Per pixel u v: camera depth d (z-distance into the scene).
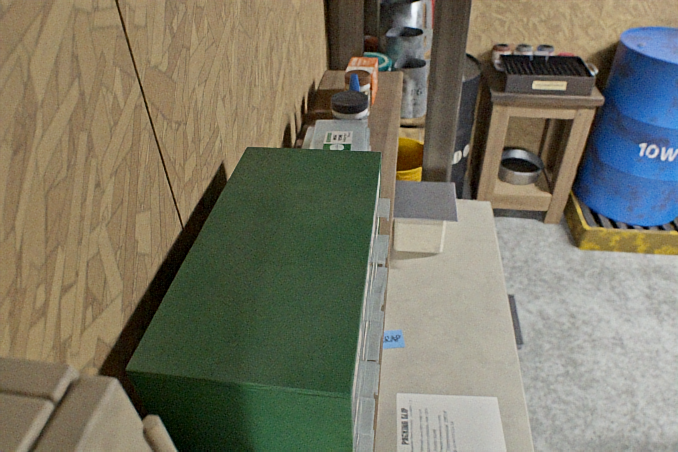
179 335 0.359
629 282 2.424
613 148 2.421
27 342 0.278
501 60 2.438
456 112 1.352
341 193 0.496
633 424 1.835
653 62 2.096
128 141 0.374
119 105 0.358
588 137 2.689
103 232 0.348
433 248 1.272
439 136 1.406
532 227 2.790
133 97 0.377
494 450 0.869
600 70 2.659
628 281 2.429
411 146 1.753
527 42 2.621
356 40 1.261
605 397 1.932
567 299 2.352
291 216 0.468
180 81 0.455
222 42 0.552
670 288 2.380
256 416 0.353
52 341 0.300
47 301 0.294
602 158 2.496
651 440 1.781
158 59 0.411
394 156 0.895
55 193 0.296
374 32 2.038
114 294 0.367
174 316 0.374
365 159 0.546
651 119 2.211
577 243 2.625
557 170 2.608
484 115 2.817
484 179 2.675
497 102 2.386
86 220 0.328
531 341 2.166
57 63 0.289
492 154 2.571
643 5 2.419
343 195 0.493
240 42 0.611
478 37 2.641
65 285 0.310
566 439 1.803
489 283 1.197
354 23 1.234
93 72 0.325
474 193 3.070
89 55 0.319
